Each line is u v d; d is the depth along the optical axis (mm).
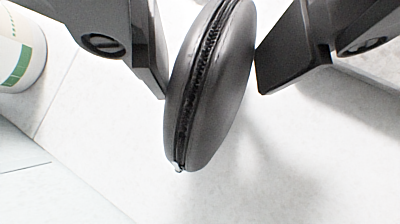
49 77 168
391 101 111
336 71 119
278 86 69
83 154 156
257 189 125
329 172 117
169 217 137
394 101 111
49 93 167
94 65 158
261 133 126
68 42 166
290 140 122
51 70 168
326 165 117
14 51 143
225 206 129
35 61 160
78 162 157
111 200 148
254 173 126
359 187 113
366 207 111
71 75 163
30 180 130
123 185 147
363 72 91
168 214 138
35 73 164
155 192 141
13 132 168
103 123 154
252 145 127
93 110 156
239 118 130
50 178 141
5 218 99
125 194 146
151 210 141
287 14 58
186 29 142
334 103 118
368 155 113
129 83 150
